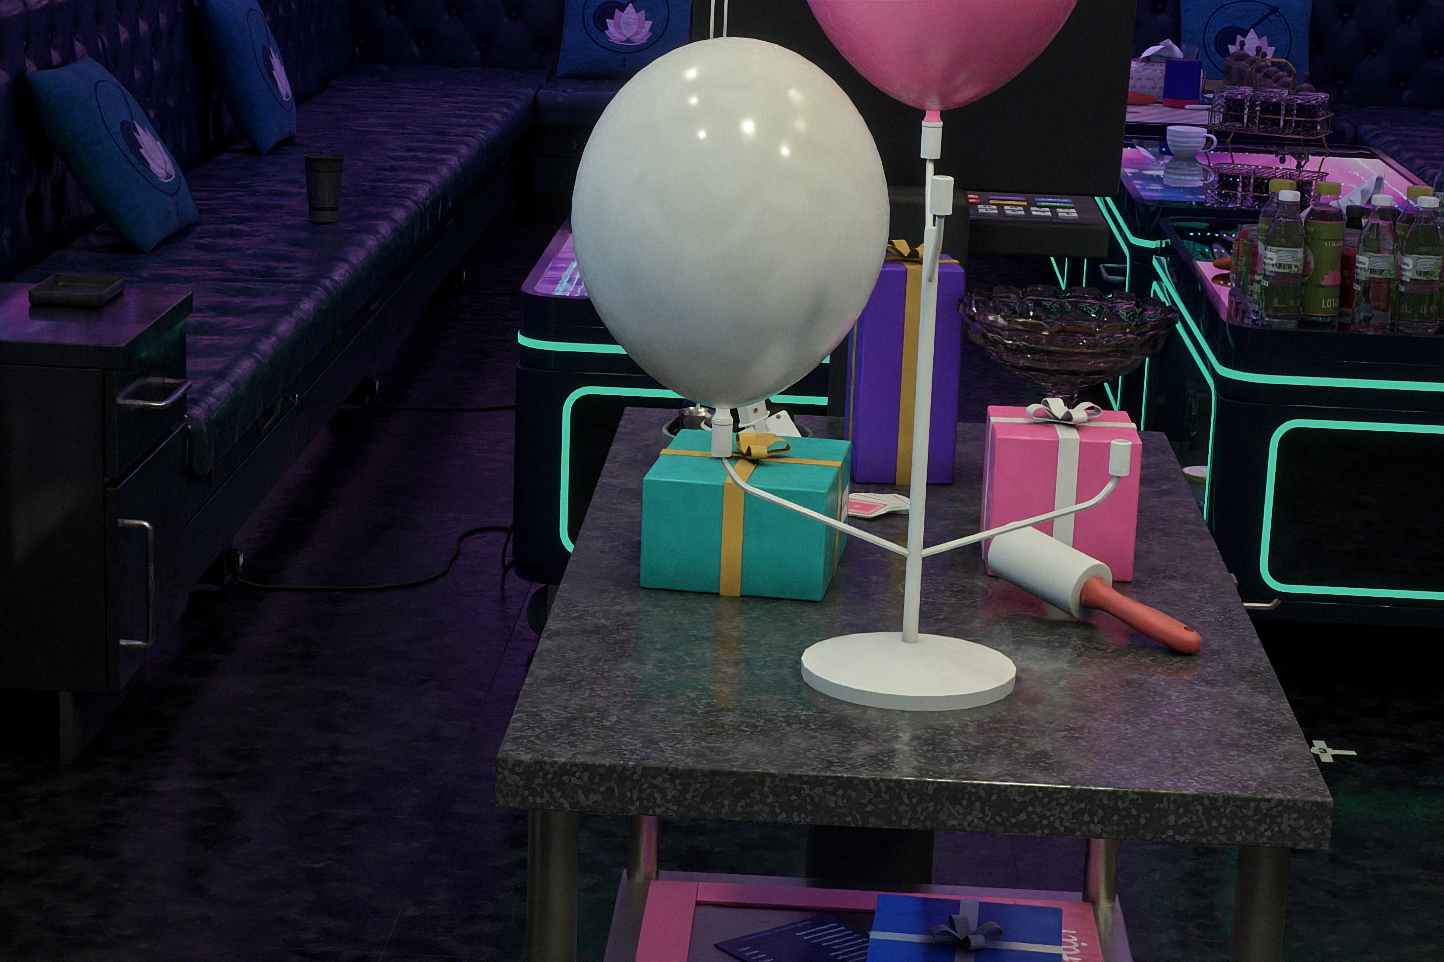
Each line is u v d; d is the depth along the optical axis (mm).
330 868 3898
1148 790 2101
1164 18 9735
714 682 2306
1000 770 2128
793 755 2143
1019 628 2485
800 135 2155
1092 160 3330
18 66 5947
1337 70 9736
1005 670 2319
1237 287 4986
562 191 9311
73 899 3760
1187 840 2108
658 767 2112
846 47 2334
